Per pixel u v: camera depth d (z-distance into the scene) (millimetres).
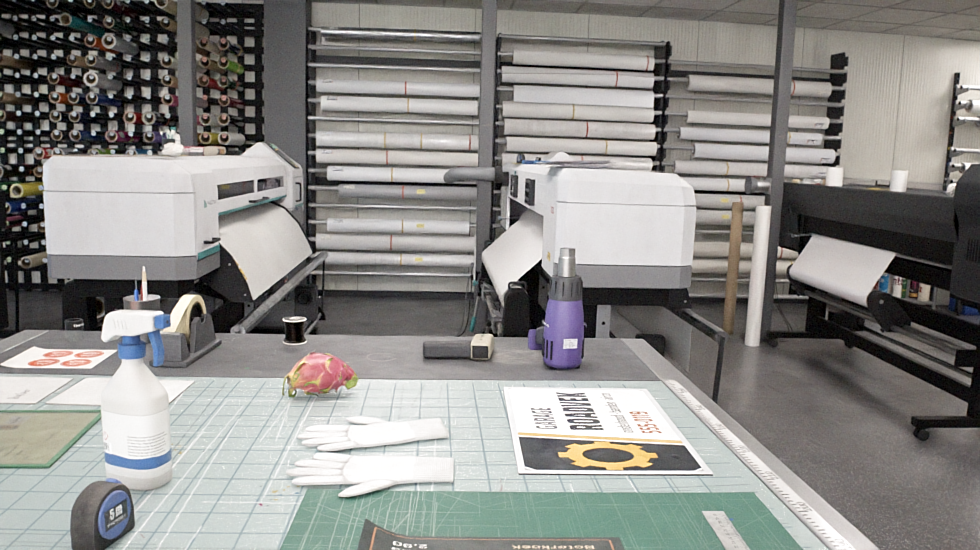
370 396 1364
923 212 3840
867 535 2710
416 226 6694
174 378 1426
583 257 2999
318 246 6657
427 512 918
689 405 1367
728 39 6953
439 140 6581
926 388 4595
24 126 6588
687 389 1464
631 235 2999
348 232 6971
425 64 6738
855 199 4547
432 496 963
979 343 3640
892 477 3235
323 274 5354
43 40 6042
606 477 1044
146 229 2839
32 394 1289
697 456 1120
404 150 6890
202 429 1171
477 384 1458
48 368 1455
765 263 5487
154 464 947
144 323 923
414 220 6725
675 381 1515
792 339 5838
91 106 6608
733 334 5956
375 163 6618
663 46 6634
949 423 3665
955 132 7271
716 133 6772
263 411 1264
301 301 4937
